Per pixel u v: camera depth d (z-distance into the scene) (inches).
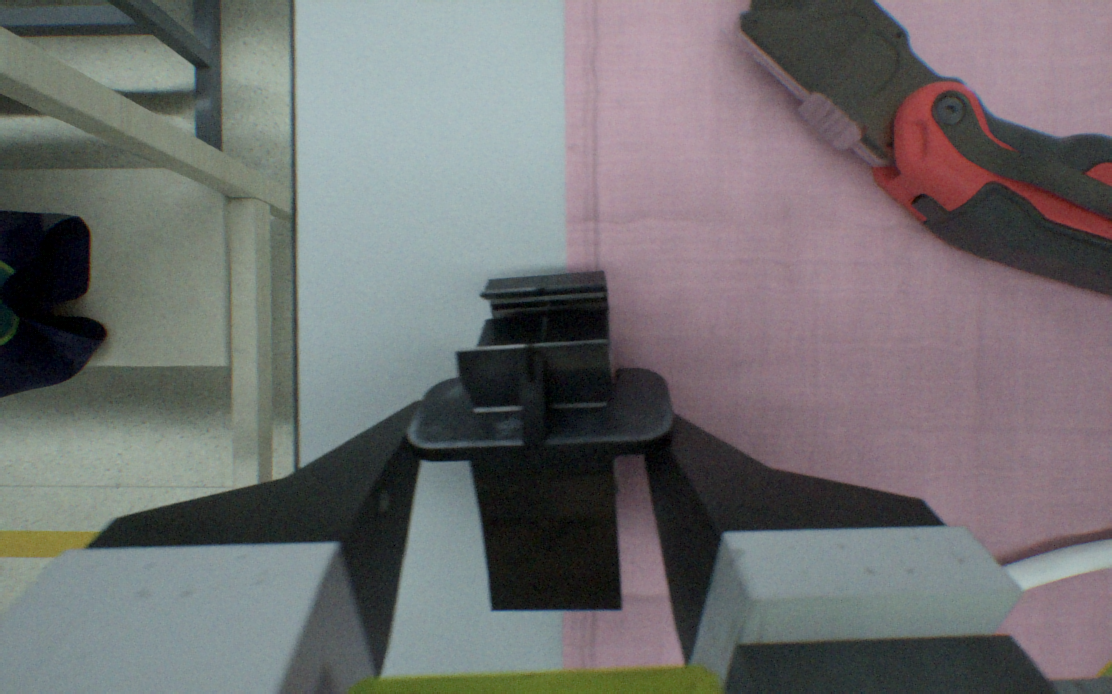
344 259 6.04
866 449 5.91
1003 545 5.89
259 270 30.28
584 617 6.01
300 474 3.69
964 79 5.80
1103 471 5.85
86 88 19.46
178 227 29.53
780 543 2.94
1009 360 5.85
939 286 5.83
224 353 29.63
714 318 5.92
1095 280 5.28
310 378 6.08
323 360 6.07
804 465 5.93
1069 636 5.89
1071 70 5.78
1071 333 5.83
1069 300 5.82
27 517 37.84
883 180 5.53
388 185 6.01
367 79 6.00
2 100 37.32
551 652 6.07
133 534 3.03
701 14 5.86
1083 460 5.85
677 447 4.17
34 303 29.72
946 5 5.80
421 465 6.06
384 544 3.77
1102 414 5.84
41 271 28.76
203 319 29.60
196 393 37.38
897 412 5.89
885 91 5.28
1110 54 5.77
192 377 37.37
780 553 2.88
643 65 5.89
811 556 2.86
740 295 5.91
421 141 6.00
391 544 3.96
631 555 5.99
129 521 3.11
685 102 5.88
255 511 3.21
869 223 5.86
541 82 5.95
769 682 2.65
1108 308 5.82
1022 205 4.99
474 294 6.01
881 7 5.30
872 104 5.28
